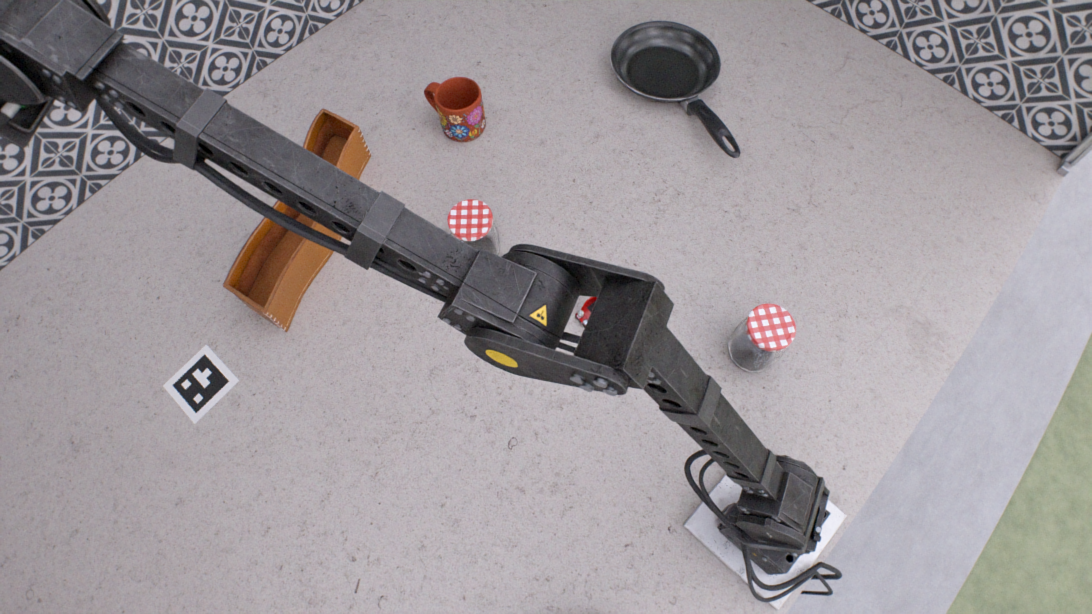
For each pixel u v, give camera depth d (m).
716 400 0.482
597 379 0.398
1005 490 1.567
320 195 0.410
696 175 1.030
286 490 0.828
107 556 0.791
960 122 1.071
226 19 1.045
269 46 1.151
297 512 0.815
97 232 1.022
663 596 0.758
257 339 0.926
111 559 0.789
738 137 1.063
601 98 1.109
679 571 0.770
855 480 0.810
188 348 0.923
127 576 0.779
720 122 1.015
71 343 0.932
